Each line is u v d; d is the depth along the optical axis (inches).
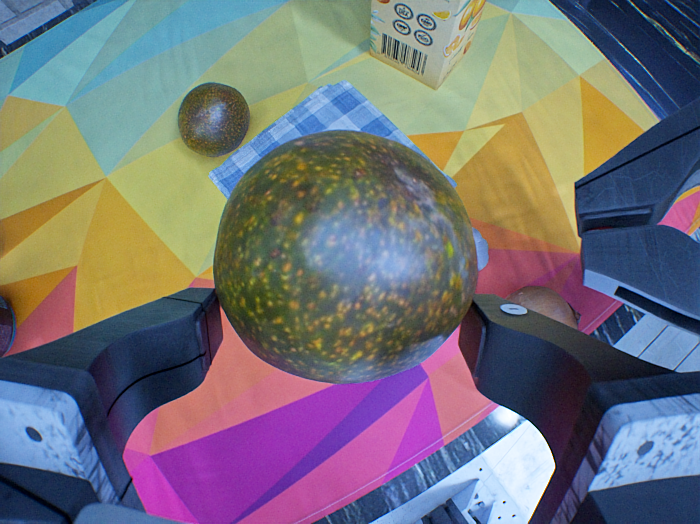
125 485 2.24
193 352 3.93
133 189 16.02
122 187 16.06
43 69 17.95
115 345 3.15
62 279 15.25
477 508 22.99
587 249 3.29
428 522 22.03
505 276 14.92
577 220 3.71
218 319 4.60
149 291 15.07
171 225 15.62
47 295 15.12
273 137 16.13
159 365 3.64
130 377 3.36
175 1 18.51
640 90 16.84
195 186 15.95
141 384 3.51
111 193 16.02
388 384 14.20
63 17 18.85
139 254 15.40
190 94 13.46
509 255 15.09
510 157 15.96
